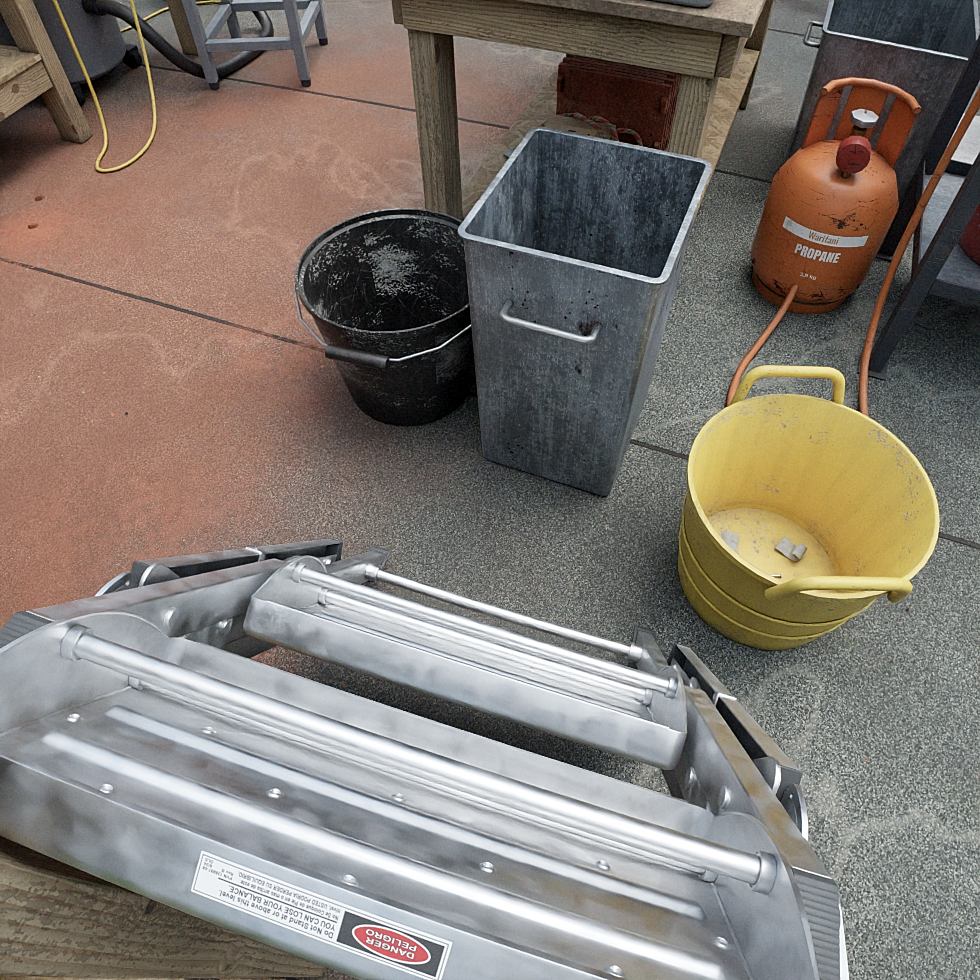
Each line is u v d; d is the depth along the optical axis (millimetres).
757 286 1479
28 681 355
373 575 991
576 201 1061
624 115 1418
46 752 341
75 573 1119
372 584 1102
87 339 1434
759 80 2029
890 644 1031
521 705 567
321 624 586
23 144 1901
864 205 1231
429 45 1053
